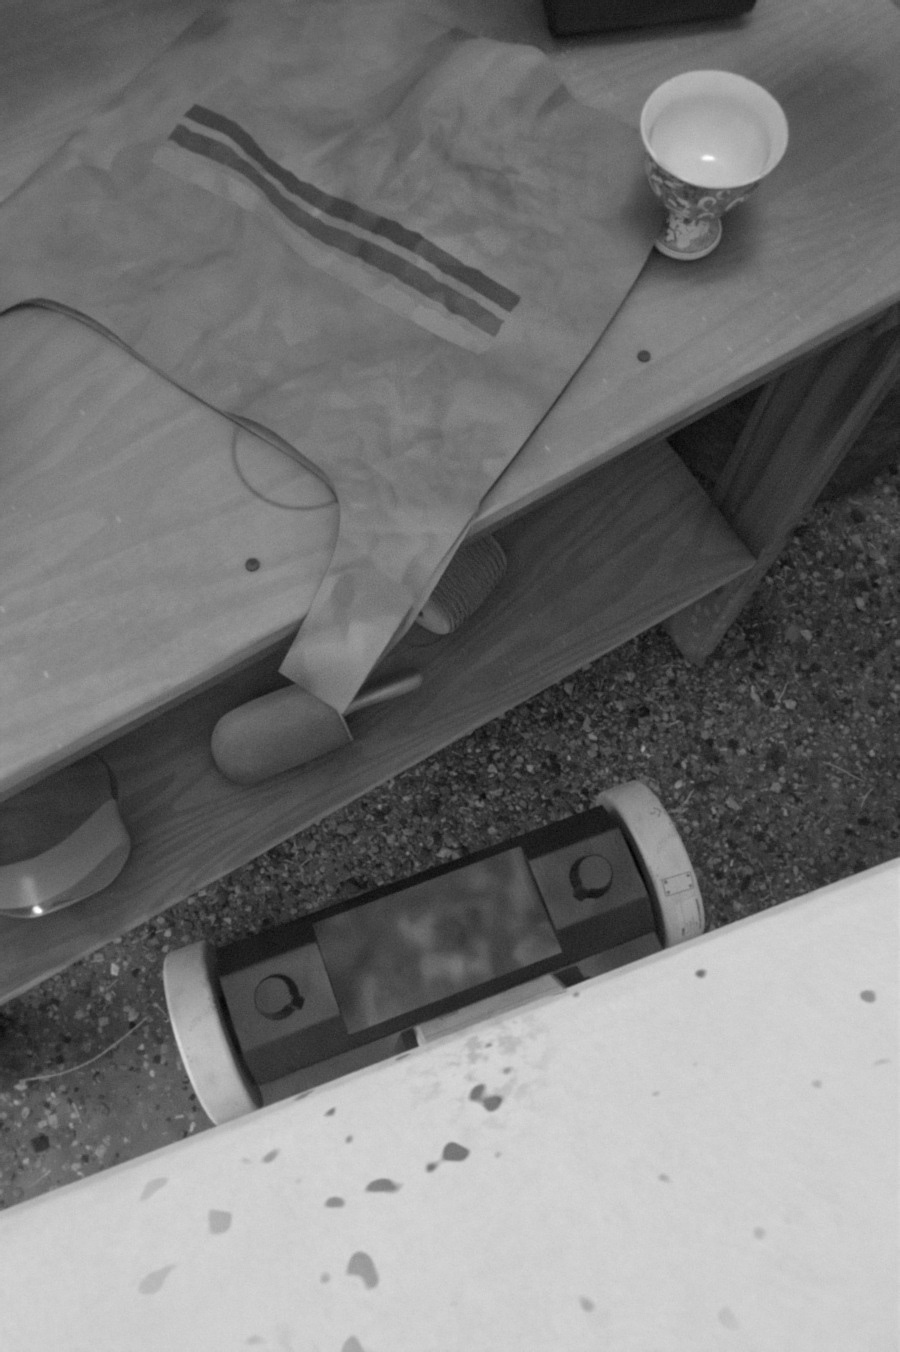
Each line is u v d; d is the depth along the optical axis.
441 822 1.453
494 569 1.115
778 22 0.749
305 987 1.179
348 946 1.213
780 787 1.471
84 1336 0.058
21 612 0.612
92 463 0.641
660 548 1.200
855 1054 0.062
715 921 1.416
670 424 0.668
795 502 1.075
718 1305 0.052
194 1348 0.056
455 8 0.750
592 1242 0.056
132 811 1.105
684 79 0.627
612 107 0.725
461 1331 0.054
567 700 1.506
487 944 1.215
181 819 1.103
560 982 0.744
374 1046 1.202
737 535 1.206
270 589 0.618
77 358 0.662
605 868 1.184
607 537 1.203
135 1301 0.059
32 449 0.643
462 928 1.220
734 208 0.634
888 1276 0.051
